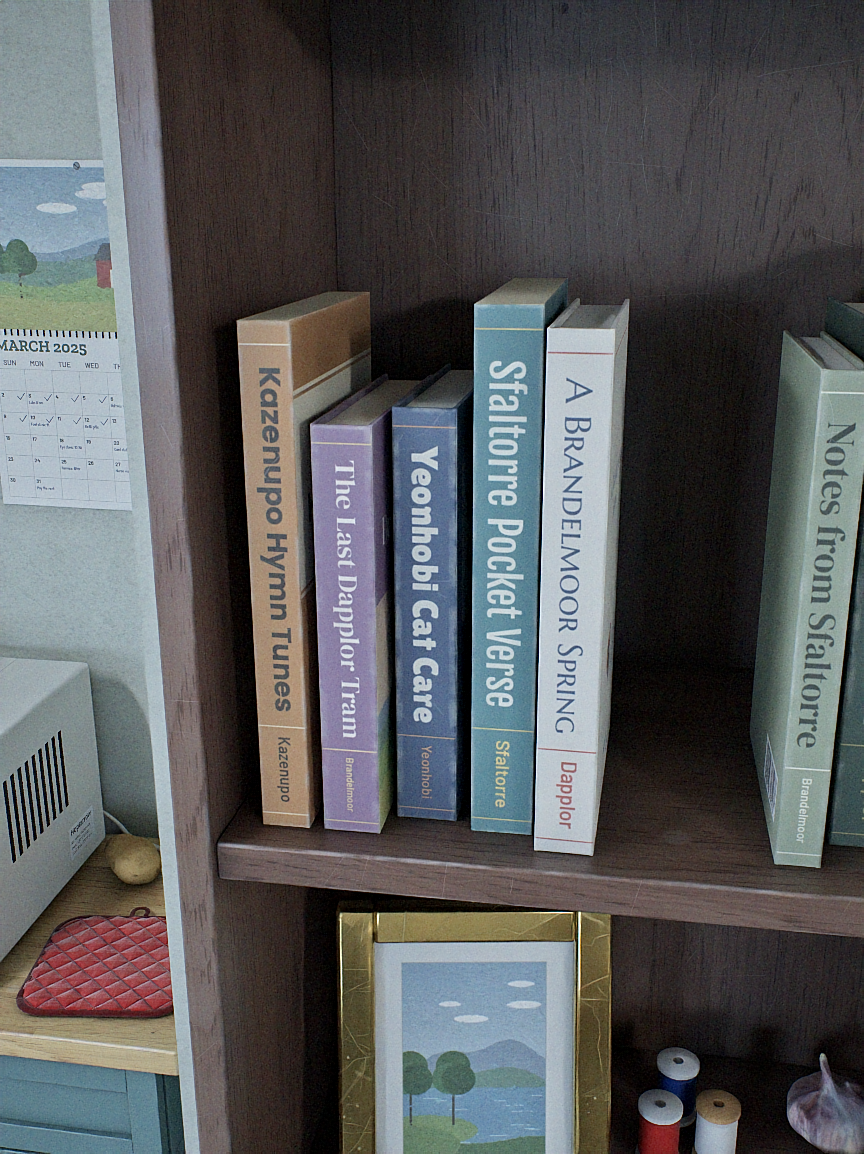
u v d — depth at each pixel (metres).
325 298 0.609
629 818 0.584
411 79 0.695
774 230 0.687
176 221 0.481
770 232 0.687
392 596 0.572
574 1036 0.698
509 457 0.514
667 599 0.764
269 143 0.594
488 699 0.550
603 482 0.496
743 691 0.732
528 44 0.678
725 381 0.717
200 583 0.528
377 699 0.549
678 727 0.683
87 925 1.460
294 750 0.564
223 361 0.543
